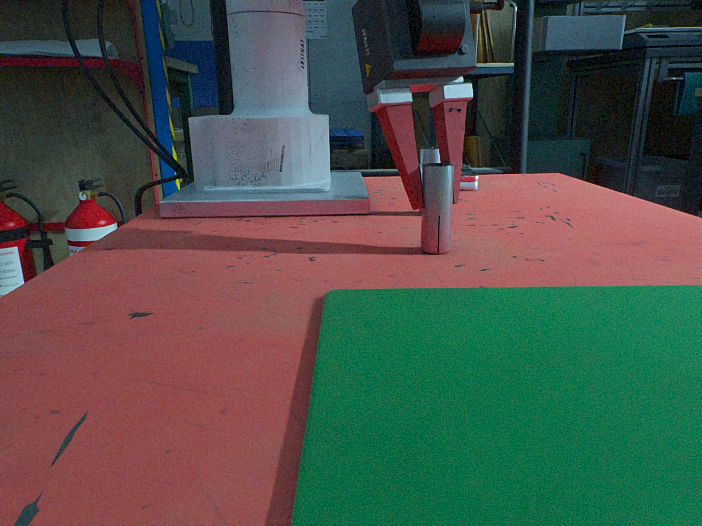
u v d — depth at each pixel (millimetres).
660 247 415
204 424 195
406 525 142
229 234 472
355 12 404
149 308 305
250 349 253
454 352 238
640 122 2190
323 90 4942
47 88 1933
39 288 341
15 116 1950
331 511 148
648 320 270
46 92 1936
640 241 432
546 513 146
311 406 198
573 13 2645
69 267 383
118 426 195
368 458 169
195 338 266
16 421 200
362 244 434
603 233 459
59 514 155
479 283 339
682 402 198
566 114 2784
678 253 399
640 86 2163
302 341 261
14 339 268
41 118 1958
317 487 157
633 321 269
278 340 262
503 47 2760
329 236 461
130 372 234
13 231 1859
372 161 5104
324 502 151
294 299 316
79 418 200
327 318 277
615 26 2110
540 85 2560
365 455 170
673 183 2341
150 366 238
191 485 165
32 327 282
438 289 317
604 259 386
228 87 862
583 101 2866
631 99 2883
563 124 2891
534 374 219
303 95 590
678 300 296
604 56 2379
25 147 1981
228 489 163
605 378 215
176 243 444
